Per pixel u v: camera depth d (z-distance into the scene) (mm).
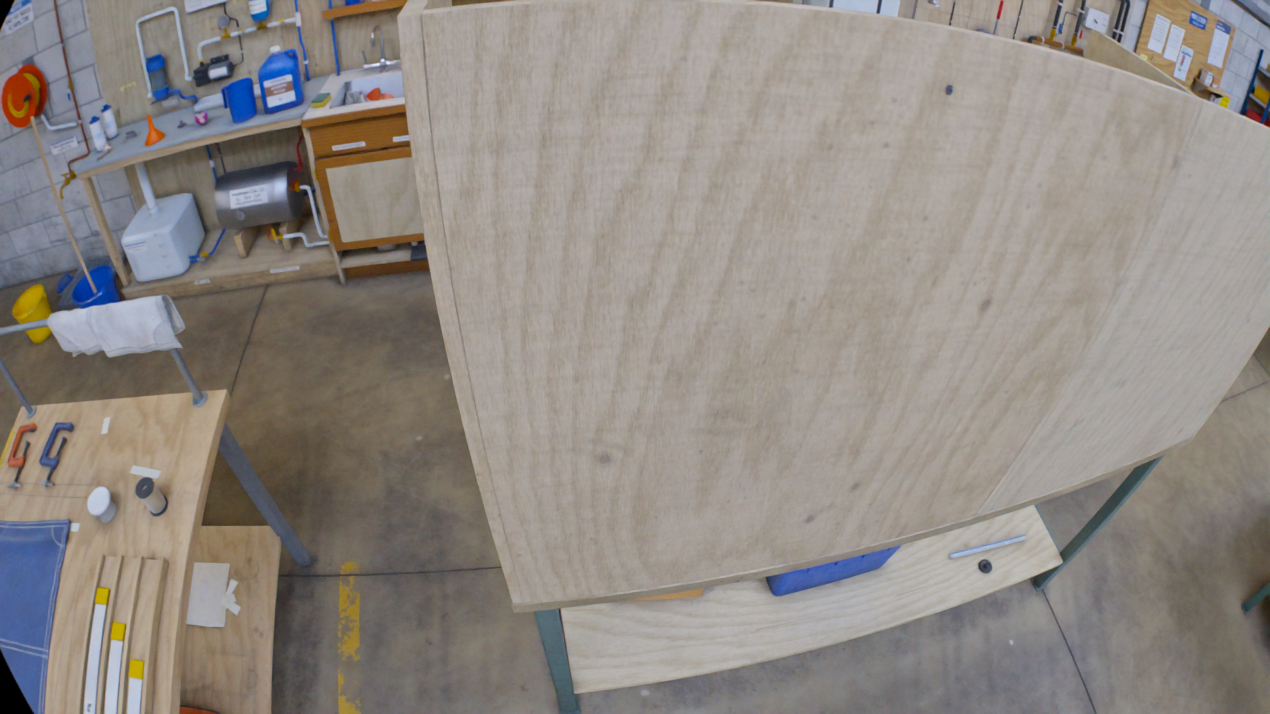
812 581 1734
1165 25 3252
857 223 604
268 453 2191
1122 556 2045
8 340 2406
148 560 1005
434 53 416
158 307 1139
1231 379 1176
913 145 552
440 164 479
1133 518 2179
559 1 412
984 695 1685
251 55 2490
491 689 1676
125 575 962
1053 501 2258
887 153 554
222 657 1402
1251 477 2313
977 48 489
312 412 2363
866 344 728
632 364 673
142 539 1048
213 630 1457
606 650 1619
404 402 2448
